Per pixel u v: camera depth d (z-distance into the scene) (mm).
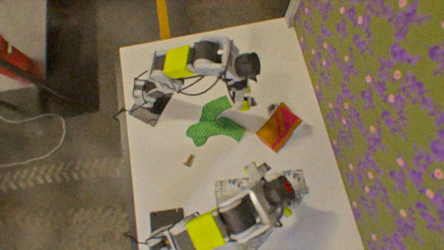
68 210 1667
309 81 978
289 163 897
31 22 1760
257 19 2008
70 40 2012
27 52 1697
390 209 644
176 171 903
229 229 453
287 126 900
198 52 523
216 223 464
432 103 464
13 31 1745
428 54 453
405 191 577
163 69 596
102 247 1600
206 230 472
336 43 747
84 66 1946
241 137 920
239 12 2031
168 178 897
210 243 469
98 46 1989
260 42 1030
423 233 547
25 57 1652
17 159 1769
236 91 665
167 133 941
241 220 429
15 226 1650
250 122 942
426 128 487
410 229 585
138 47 1042
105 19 2054
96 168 1734
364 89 656
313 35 884
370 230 757
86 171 1731
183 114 959
